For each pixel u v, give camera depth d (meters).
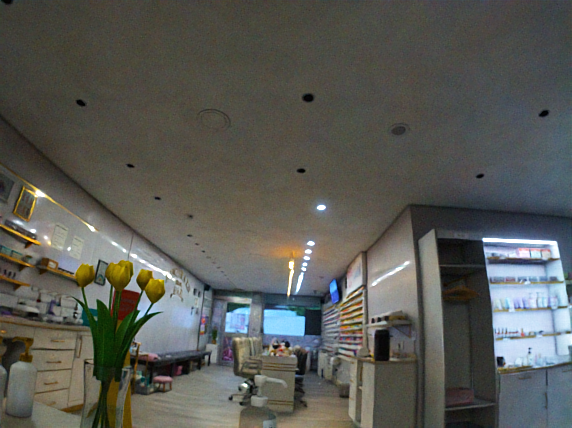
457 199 2.898
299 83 1.715
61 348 2.282
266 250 5.145
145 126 2.171
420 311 2.683
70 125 2.149
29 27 1.267
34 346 1.954
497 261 2.816
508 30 1.150
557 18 0.997
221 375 6.597
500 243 2.777
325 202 3.230
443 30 1.248
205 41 1.458
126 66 1.612
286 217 3.703
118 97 1.866
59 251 2.884
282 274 6.963
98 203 3.627
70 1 1.165
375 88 1.689
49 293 2.703
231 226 4.144
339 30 1.348
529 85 1.429
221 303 9.965
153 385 4.046
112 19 1.299
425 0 1.121
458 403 2.080
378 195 2.981
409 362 2.545
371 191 2.915
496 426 1.909
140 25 1.348
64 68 1.589
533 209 2.916
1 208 2.083
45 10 1.187
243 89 1.791
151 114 2.038
